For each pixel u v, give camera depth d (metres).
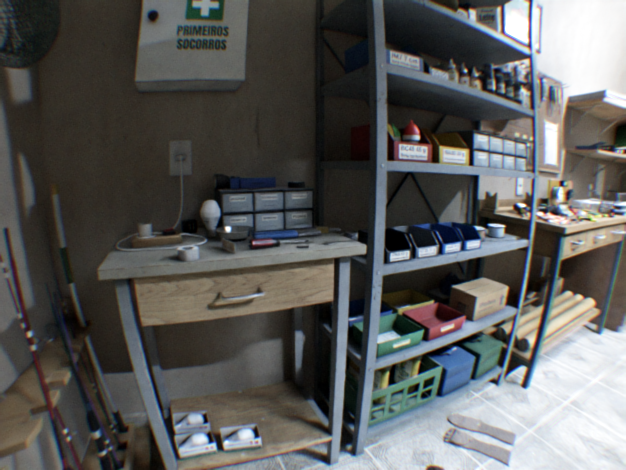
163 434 0.754
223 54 0.897
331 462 1.025
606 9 2.008
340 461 1.050
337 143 1.266
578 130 2.119
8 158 0.644
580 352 1.576
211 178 1.102
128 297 0.674
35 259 0.768
